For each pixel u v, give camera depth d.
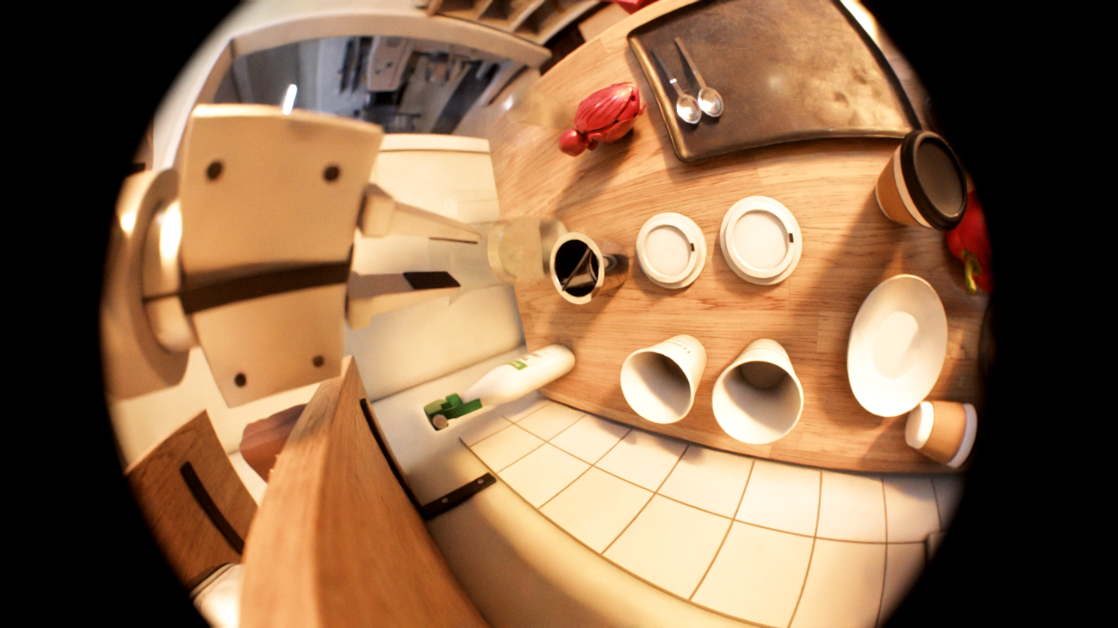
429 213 0.110
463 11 0.634
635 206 0.282
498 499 0.289
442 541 0.218
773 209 0.155
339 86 2.705
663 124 0.214
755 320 0.211
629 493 0.254
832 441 0.145
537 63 1.170
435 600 0.070
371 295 0.100
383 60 0.821
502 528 0.239
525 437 0.419
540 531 0.230
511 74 1.344
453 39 0.778
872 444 0.099
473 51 1.061
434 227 0.104
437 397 0.676
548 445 0.386
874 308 0.094
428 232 0.103
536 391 0.617
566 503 0.260
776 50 0.071
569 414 0.470
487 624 0.109
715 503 0.197
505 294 1.026
